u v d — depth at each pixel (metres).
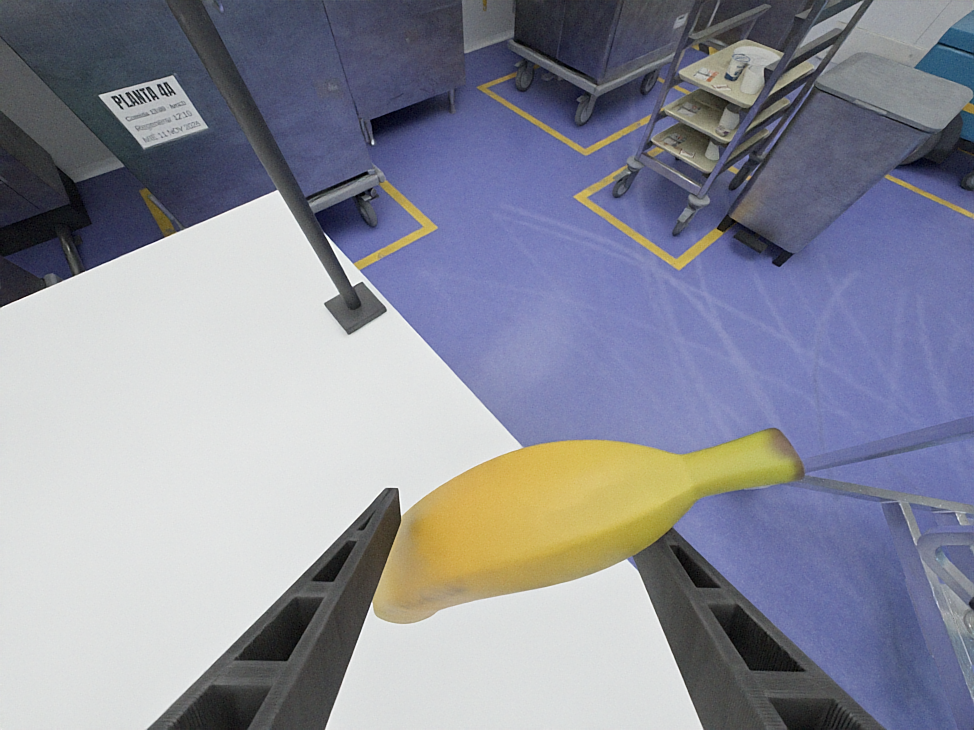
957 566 0.848
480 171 1.855
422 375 0.415
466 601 0.090
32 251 1.487
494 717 0.271
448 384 0.410
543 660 0.289
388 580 0.102
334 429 0.379
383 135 1.995
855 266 1.587
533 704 0.275
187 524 0.330
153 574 0.310
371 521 0.085
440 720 0.269
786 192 1.380
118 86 0.831
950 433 0.549
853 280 1.544
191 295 0.463
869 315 1.448
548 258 1.555
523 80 2.222
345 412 0.389
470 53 2.551
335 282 0.397
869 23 2.138
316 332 0.440
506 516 0.073
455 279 1.479
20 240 1.464
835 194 1.271
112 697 0.270
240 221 0.535
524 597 0.310
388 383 0.408
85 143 1.671
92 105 0.825
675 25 1.931
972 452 1.171
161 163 0.974
